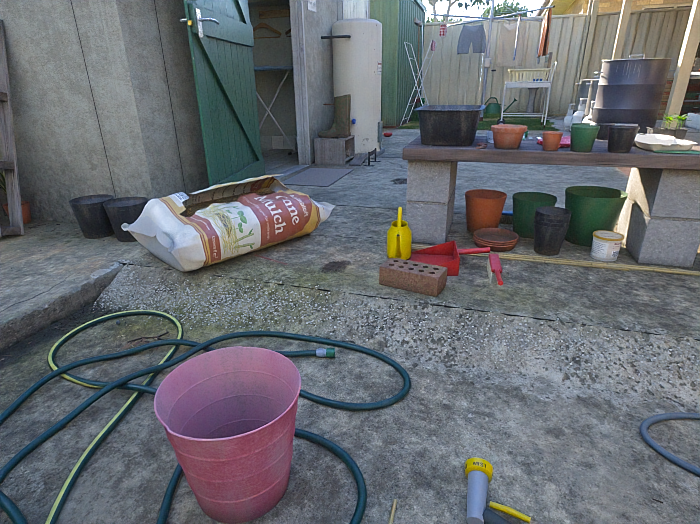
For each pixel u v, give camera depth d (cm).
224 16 234.5
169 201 186.0
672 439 103.4
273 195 204.6
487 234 208.2
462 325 142.2
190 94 239.2
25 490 93.5
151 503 90.1
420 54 872.5
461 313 145.4
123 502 90.4
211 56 219.9
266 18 461.1
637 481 92.8
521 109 882.1
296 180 341.9
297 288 164.6
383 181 334.7
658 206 167.6
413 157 185.0
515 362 130.2
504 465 97.3
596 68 815.4
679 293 153.3
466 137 183.5
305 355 135.9
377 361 134.4
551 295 153.7
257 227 185.8
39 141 231.4
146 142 212.6
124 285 179.6
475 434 106.0
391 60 675.5
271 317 156.4
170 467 98.5
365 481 94.1
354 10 478.7
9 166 217.6
